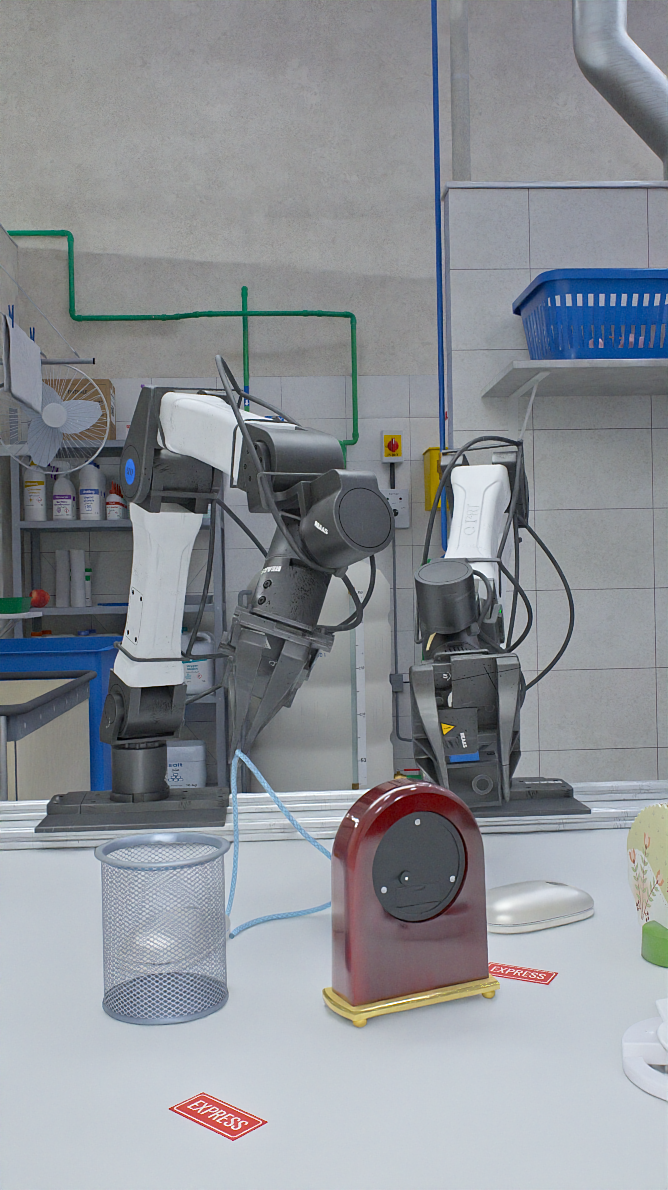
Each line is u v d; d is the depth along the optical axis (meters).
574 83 5.090
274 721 4.443
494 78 5.071
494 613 1.114
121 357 4.992
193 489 1.120
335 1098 0.571
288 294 5.029
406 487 5.062
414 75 5.052
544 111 5.084
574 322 2.369
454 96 2.777
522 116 5.079
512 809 1.158
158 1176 0.499
